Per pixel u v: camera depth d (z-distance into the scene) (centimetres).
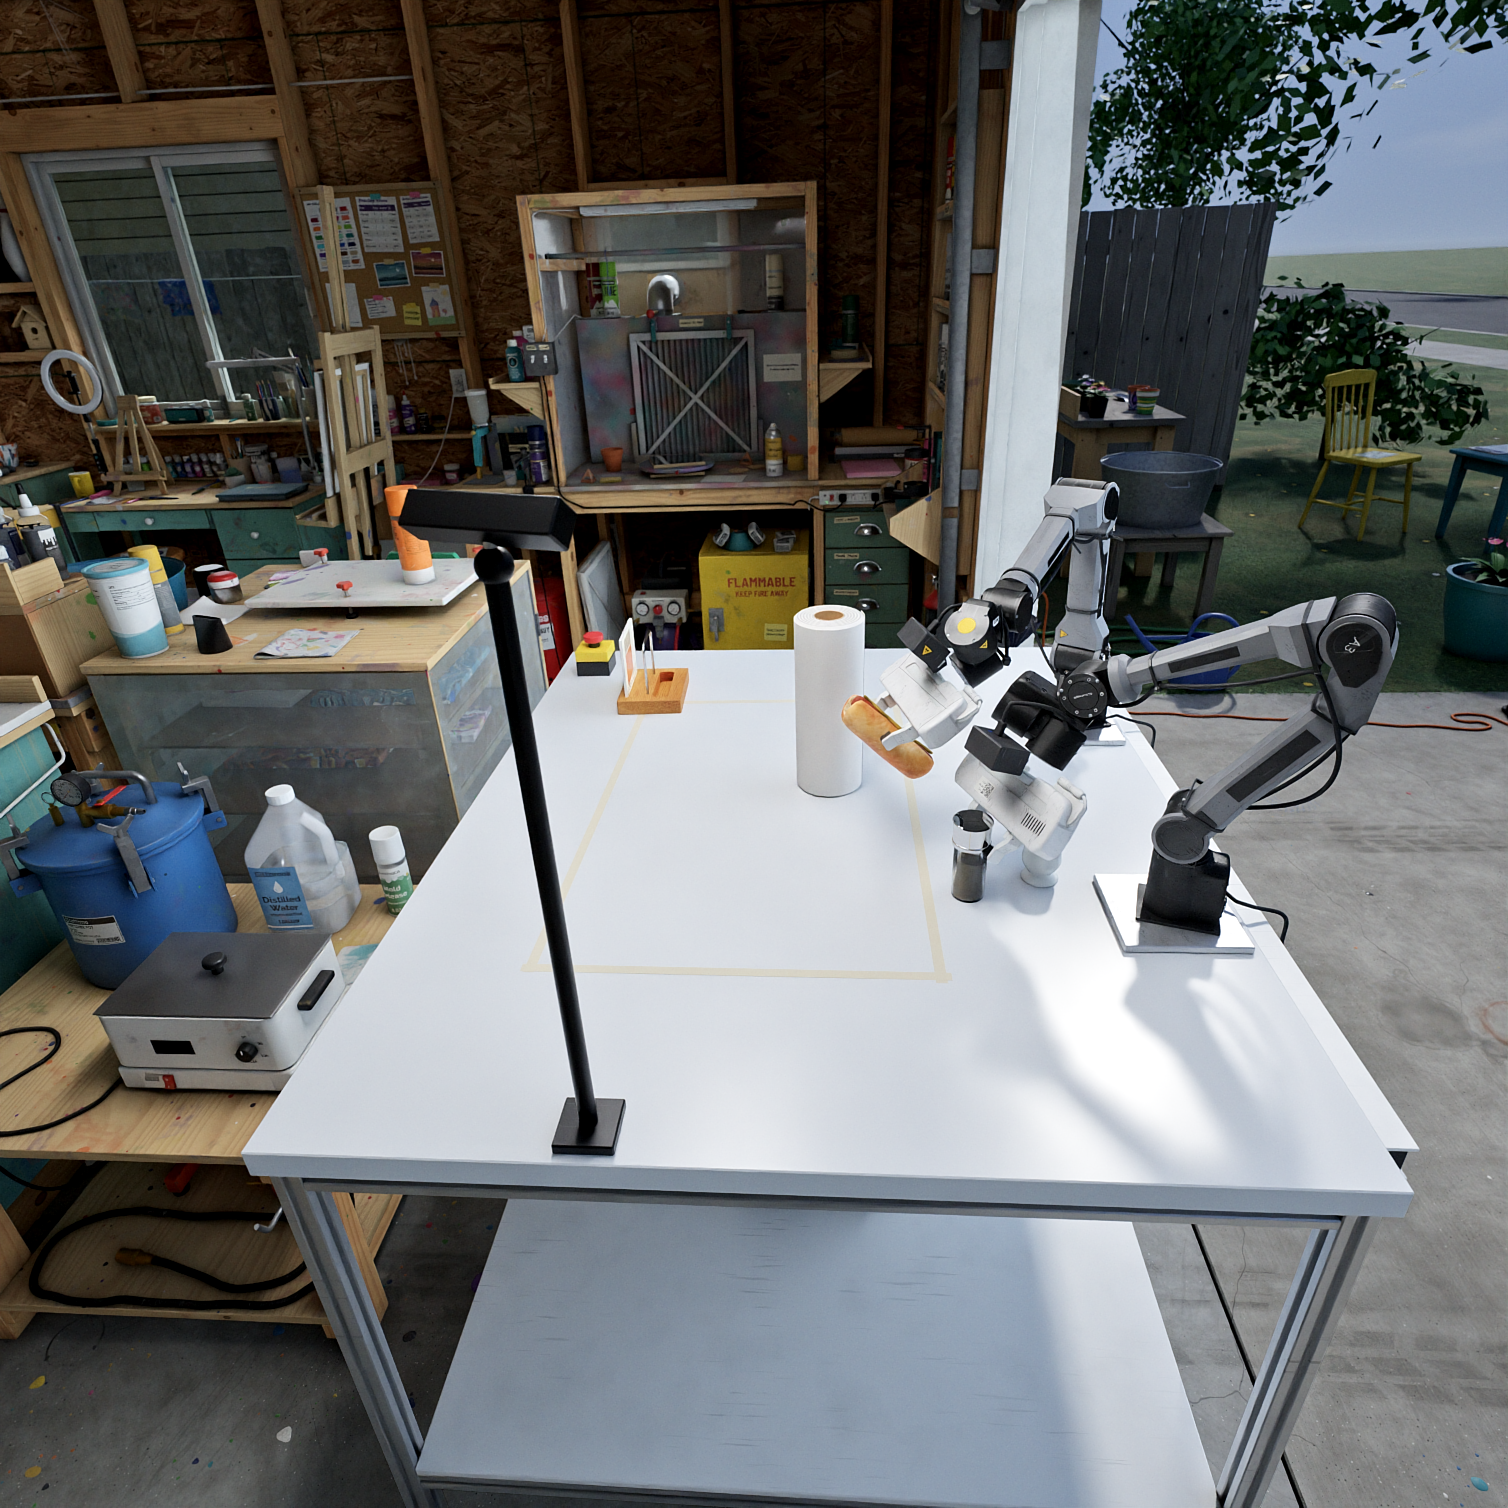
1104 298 623.2
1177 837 107.7
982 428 282.7
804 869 128.6
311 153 391.2
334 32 373.5
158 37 377.9
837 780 144.1
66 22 377.5
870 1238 143.6
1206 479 421.9
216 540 475.9
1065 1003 103.7
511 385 338.5
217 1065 135.5
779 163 384.5
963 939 114.1
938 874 126.4
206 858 164.0
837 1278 138.1
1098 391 481.6
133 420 410.3
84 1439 143.5
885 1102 92.4
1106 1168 84.8
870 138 378.5
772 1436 119.7
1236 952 109.7
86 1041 149.4
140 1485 137.7
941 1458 116.8
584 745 165.0
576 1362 128.8
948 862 128.8
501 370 428.9
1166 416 470.1
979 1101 92.0
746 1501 116.3
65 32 379.1
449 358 428.0
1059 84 235.7
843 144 380.0
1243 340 629.6
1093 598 150.0
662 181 378.0
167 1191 170.8
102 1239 162.6
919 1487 114.2
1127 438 477.6
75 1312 152.5
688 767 156.3
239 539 402.9
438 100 381.8
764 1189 87.0
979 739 112.8
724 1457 117.8
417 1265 166.9
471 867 132.0
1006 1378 124.9
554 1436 120.7
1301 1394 97.7
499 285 412.4
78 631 187.0
